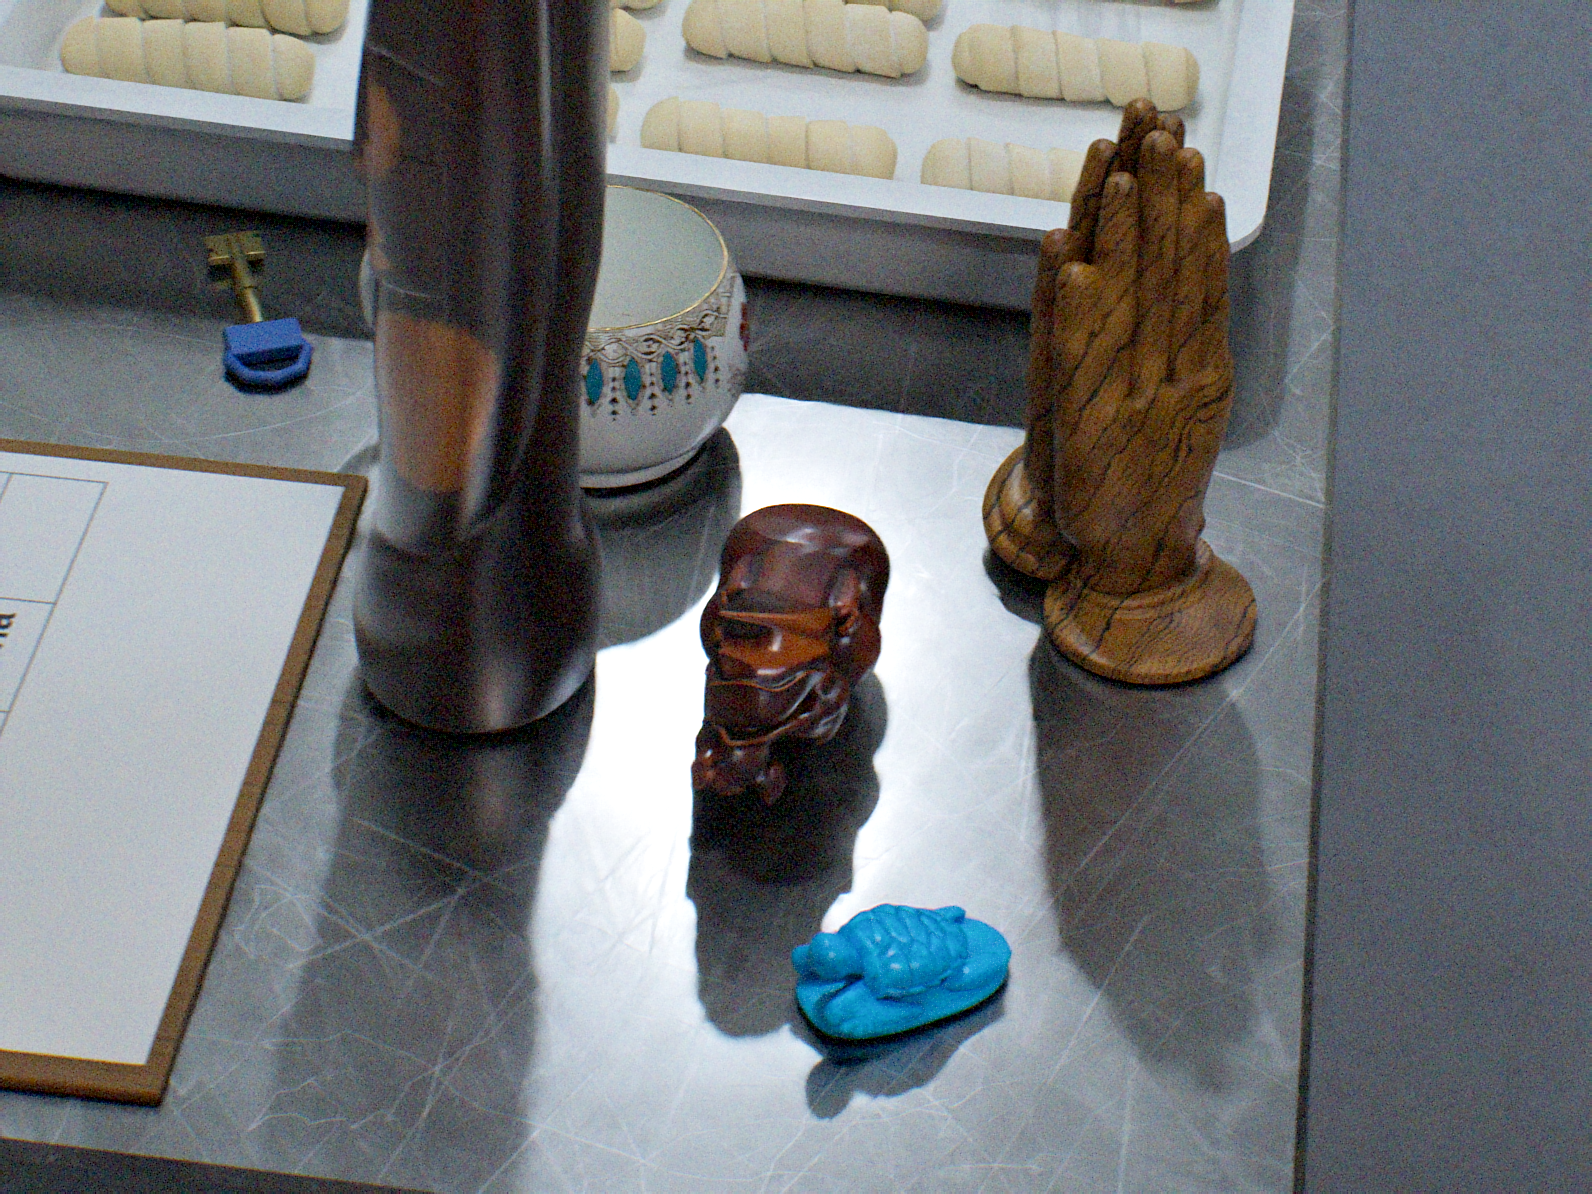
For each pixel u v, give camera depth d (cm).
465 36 88.5
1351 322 156.3
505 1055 91.1
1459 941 174.3
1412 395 157.9
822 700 96.7
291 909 94.5
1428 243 153.8
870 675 102.6
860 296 116.3
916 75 125.7
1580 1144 180.5
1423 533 161.8
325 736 99.5
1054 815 98.7
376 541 99.1
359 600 99.4
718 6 125.1
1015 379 113.4
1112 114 124.4
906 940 92.0
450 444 94.7
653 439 106.2
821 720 96.4
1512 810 169.6
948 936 92.9
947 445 110.7
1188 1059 92.2
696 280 111.6
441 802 97.8
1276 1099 91.3
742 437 110.5
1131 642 103.2
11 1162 88.2
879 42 124.4
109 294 114.3
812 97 124.3
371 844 96.5
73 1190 88.5
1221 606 104.5
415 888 95.3
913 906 93.5
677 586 105.1
